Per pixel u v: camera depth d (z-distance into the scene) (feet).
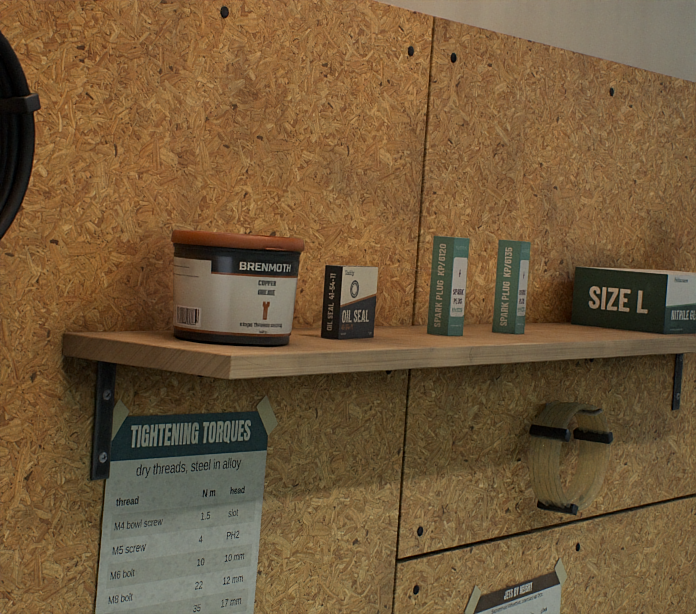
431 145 5.694
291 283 4.387
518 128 6.154
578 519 6.871
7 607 4.277
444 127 5.751
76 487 4.444
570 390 6.641
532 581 6.501
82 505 4.468
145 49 4.526
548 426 6.309
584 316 6.386
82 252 4.394
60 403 4.372
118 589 4.600
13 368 4.229
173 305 4.423
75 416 4.420
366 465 5.531
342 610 5.485
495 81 5.997
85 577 4.499
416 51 5.576
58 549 4.408
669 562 7.530
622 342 5.720
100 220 4.438
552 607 6.651
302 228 5.150
